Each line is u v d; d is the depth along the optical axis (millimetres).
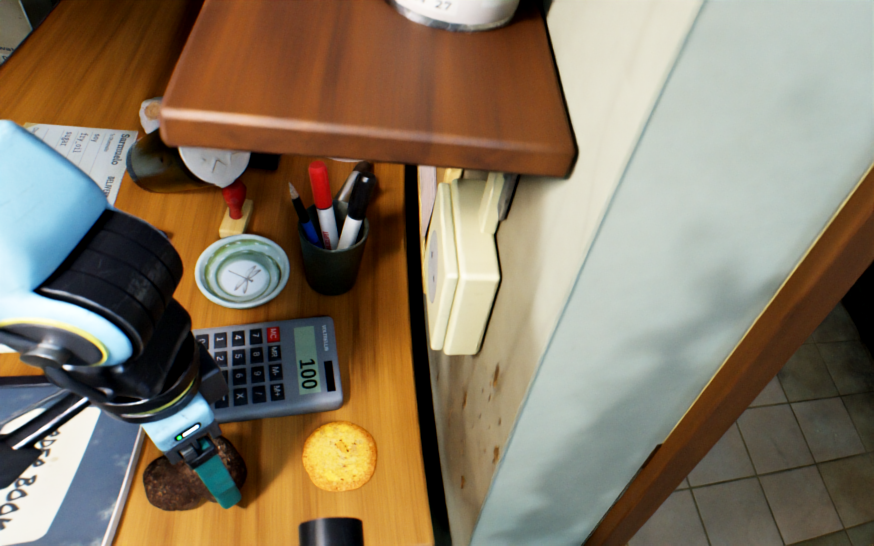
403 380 617
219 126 205
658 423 442
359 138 237
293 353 556
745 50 231
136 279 279
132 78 661
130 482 422
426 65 278
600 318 322
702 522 1527
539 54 326
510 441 385
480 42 309
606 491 507
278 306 593
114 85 641
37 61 611
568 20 323
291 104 224
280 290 584
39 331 248
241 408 498
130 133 613
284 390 529
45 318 247
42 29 640
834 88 263
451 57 291
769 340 373
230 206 592
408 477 555
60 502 386
